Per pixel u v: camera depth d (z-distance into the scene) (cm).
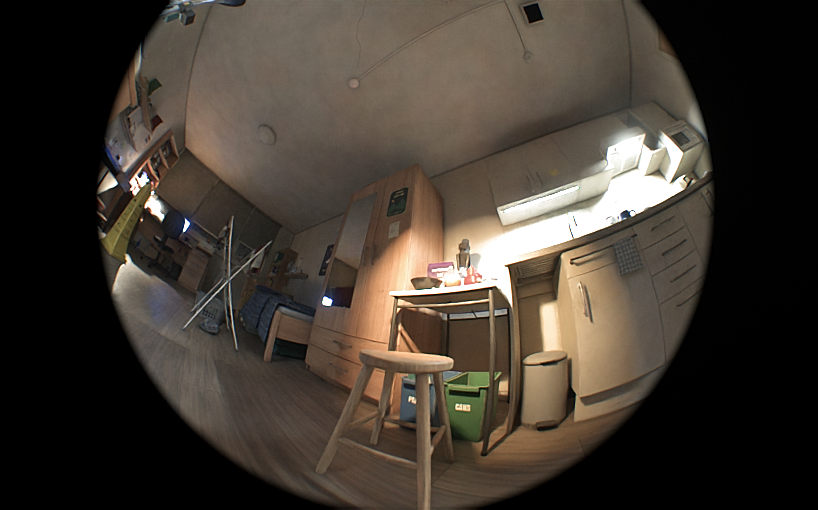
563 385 40.4
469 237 176.8
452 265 124.4
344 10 108.7
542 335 90.4
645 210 45.5
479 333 118.7
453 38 126.0
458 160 235.9
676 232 27.7
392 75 161.2
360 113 197.4
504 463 16.9
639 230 46.7
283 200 349.2
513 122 181.8
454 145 219.1
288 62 145.5
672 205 33.4
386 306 112.4
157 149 127.0
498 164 166.1
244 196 357.7
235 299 271.5
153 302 43.9
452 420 45.8
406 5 105.8
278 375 76.7
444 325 138.6
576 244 67.7
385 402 44.1
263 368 76.3
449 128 202.2
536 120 172.7
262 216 396.6
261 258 133.5
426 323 120.8
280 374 79.8
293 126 212.6
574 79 122.1
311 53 140.8
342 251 176.2
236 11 81.4
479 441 34.0
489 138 203.9
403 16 114.3
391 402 68.3
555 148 133.9
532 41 109.5
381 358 37.3
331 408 58.1
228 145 236.9
